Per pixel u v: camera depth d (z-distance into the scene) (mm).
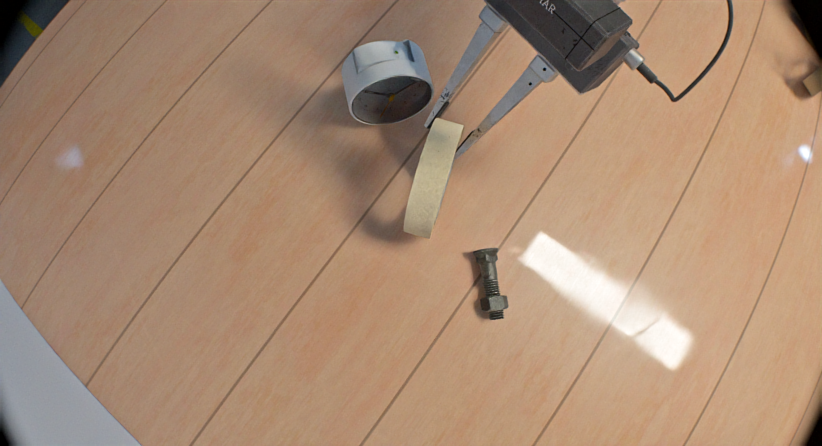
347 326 391
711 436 359
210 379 383
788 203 407
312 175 425
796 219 403
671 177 416
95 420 350
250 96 447
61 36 479
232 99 446
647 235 404
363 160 427
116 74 460
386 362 383
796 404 360
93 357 389
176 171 430
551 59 257
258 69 454
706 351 377
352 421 373
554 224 408
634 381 374
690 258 397
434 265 402
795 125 428
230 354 388
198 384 382
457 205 414
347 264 404
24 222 422
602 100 436
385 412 374
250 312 396
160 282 404
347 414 374
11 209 427
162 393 380
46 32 483
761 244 398
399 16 465
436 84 444
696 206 409
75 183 431
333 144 432
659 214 408
